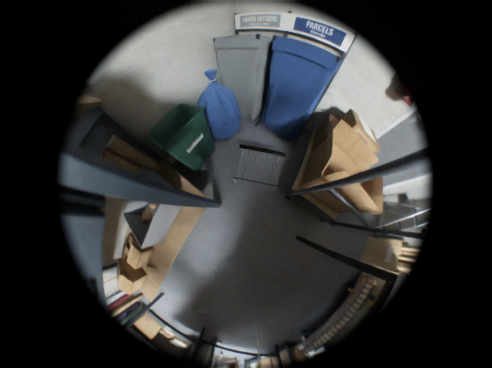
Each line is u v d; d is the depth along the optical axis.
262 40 0.194
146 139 0.480
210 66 0.462
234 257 0.670
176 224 0.532
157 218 0.380
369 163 0.346
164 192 0.182
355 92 0.269
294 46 0.158
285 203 0.778
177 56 0.219
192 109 0.515
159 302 0.405
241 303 0.521
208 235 0.716
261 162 0.869
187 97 0.561
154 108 0.394
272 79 0.437
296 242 0.690
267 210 0.766
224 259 0.664
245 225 0.739
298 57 0.212
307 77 0.301
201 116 0.491
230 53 0.320
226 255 0.674
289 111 0.615
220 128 0.765
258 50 0.270
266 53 0.298
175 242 0.499
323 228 0.707
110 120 0.145
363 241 0.600
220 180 0.830
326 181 0.400
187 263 0.638
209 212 0.764
